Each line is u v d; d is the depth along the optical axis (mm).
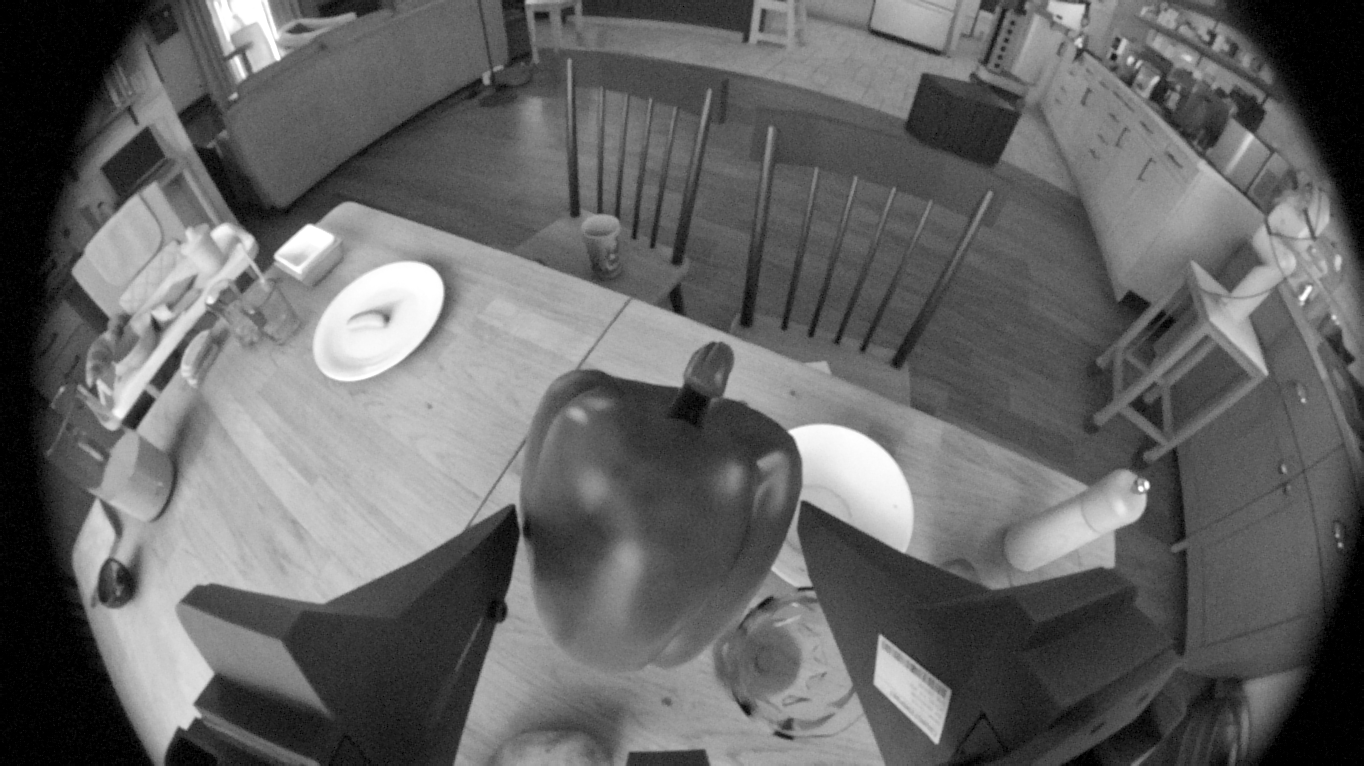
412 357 504
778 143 665
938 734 59
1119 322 1750
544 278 585
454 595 79
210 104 2196
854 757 299
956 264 706
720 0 3239
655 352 525
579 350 521
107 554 263
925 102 2368
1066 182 2592
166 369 653
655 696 328
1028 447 1329
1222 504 885
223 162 1675
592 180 2010
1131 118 1741
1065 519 325
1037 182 2481
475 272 589
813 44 3703
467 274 586
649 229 1809
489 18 2503
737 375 513
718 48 3358
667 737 309
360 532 379
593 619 93
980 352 1549
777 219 1896
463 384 487
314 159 1889
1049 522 346
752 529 106
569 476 90
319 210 1918
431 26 2131
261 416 437
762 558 110
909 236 1912
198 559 319
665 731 312
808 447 421
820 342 921
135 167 901
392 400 468
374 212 676
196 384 444
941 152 605
